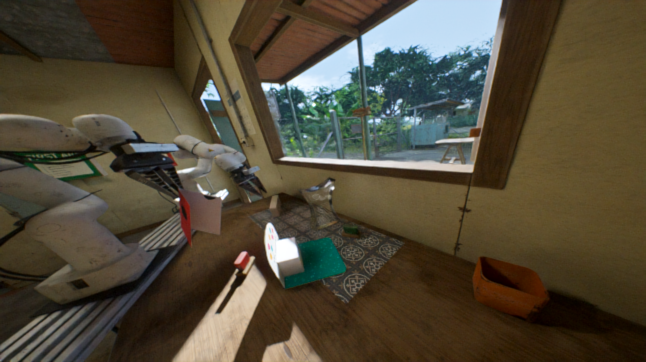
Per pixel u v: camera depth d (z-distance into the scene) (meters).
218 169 2.274
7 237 0.325
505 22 0.219
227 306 0.337
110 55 1.430
